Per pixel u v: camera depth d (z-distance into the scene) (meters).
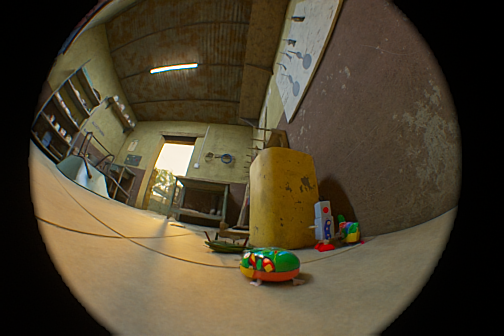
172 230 0.415
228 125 3.334
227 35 1.483
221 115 3.114
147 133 2.910
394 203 0.132
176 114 3.044
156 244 0.153
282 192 0.318
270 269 0.084
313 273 0.091
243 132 3.263
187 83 2.307
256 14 0.817
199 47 1.640
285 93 0.880
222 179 2.549
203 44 1.600
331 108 0.393
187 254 0.153
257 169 0.414
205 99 2.677
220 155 2.801
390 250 0.058
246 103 2.125
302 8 0.380
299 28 0.511
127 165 2.346
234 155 2.873
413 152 0.094
